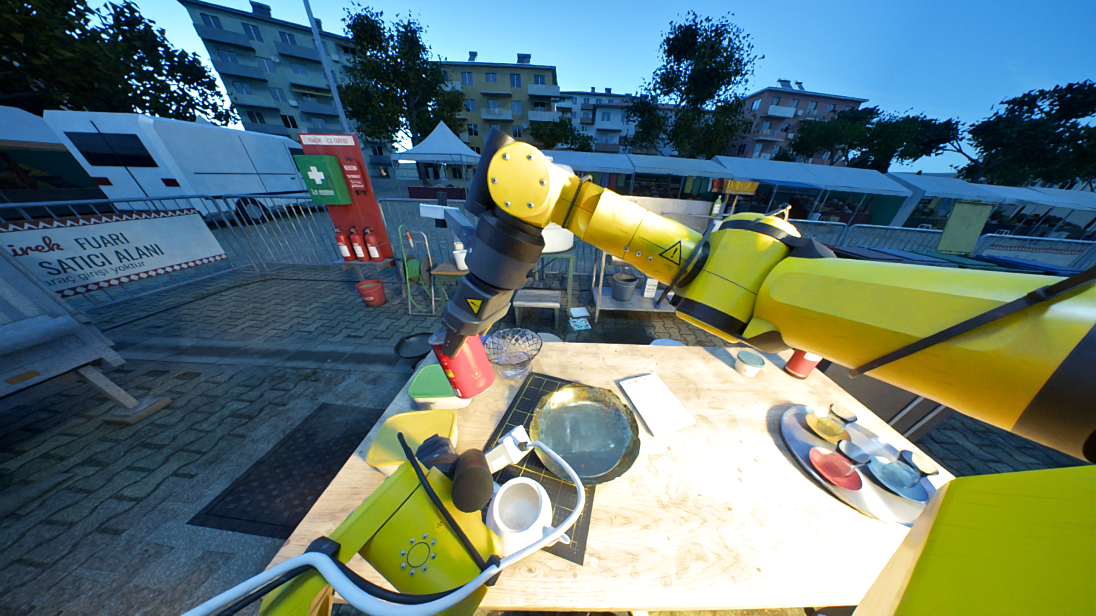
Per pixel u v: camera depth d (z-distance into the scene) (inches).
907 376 5.70
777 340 8.77
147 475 44.07
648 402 29.42
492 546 7.75
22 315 40.26
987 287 4.82
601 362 36.30
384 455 20.16
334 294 115.57
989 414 4.76
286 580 5.02
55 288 77.15
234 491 42.96
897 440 26.13
